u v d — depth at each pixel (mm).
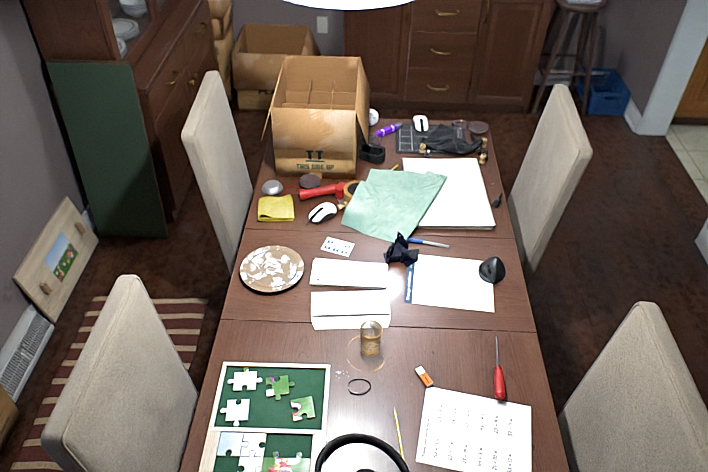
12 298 2508
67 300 2795
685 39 3480
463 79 3927
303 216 2114
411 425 1514
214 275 2927
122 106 2676
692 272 2983
